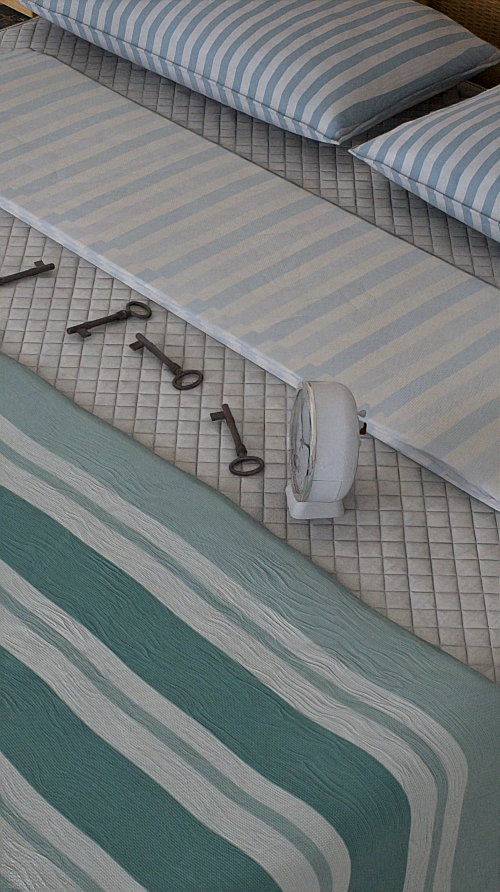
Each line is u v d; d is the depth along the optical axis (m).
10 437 1.633
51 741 1.311
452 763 1.302
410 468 1.610
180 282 1.860
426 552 1.510
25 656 1.387
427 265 1.902
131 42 2.273
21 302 1.843
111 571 1.475
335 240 1.941
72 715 1.333
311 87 2.088
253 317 1.803
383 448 1.636
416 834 1.303
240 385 1.719
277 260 1.901
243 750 1.306
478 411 1.649
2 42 2.413
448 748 1.306
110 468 1.592
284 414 1.679
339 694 1.357
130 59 2.305
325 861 1.220
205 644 1.402
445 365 1.731
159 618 1.427
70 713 1.335
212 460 1.616
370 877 1.276
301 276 1.873
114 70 2.341
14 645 1.397
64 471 1.590
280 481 1.591
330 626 1.419
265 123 2.213
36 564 1.481
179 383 1.721
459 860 1.394
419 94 2.166
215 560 1.488
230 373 1.737
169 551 1.498
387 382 1.704
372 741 1.306
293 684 1.365
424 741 1.307
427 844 1.330
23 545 1.502
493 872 1.455
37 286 1.871
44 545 1.502
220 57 2.166
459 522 1.545
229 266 1.887
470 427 1.625
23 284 1.874
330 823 1.241
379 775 1.278
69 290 1.865
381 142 2.004
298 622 1.424
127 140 2.139
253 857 1.212
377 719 1.329
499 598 1.461
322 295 1.841
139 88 2.295
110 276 1.891
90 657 1.387
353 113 2.077
